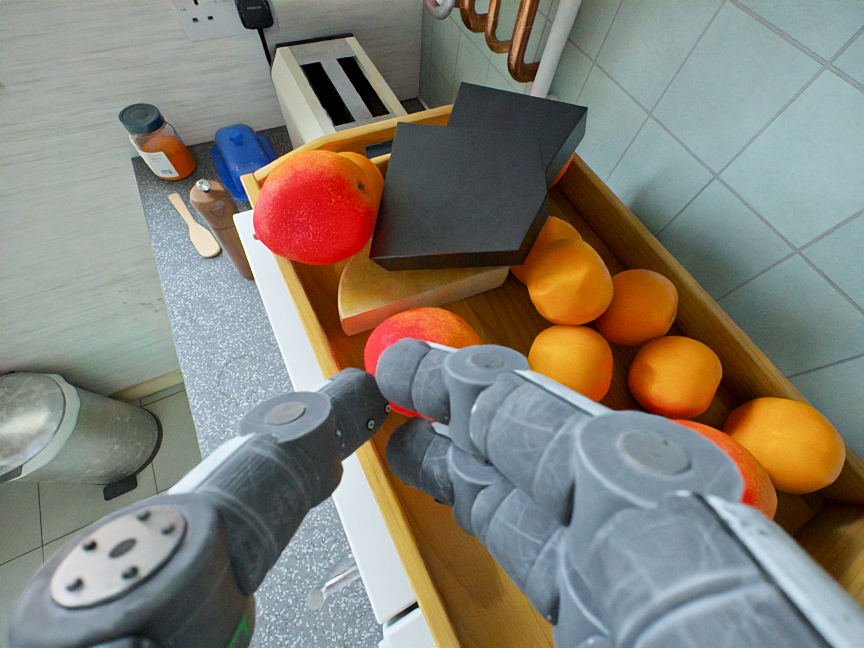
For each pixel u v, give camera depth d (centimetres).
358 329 26.4
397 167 23.8
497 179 21.4
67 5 48.2
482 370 8.5
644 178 41.3
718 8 29.8
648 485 5.0
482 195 21.6
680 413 23.2
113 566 5.4
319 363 22.0
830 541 21.6
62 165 62.9
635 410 26.6
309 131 50.1
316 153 21.4
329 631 39.9
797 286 32.2
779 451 21.4
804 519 24.4
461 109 26.7
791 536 23.8
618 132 42.0
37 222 68.7
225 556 6.2
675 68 34.2
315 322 23.1
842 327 30.5
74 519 115.4
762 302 35.2
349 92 51.7
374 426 11.1
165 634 5.2
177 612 5.3
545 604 7.2
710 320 27.2
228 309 55.4
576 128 24.1
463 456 10.0
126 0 50.3
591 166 47.3
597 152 45.6
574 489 6.0
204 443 46.9
